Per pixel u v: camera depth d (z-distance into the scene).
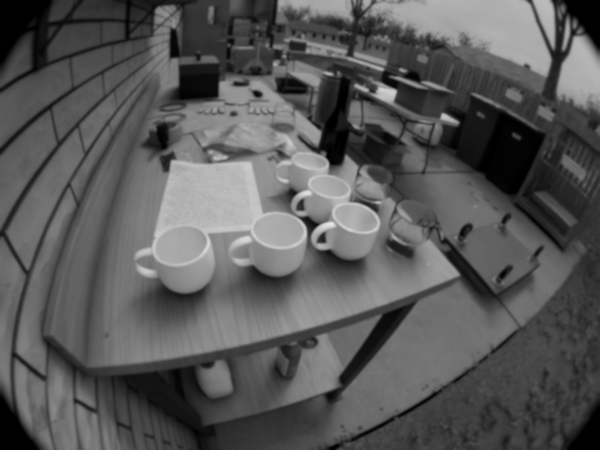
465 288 1.649
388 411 1.013
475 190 2.891
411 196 2.486
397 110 2.222
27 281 0.195
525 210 2.788
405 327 1.379
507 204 2.794
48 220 0.270
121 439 0.286
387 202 0.654
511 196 3.018
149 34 0.979
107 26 0.413
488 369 1.171
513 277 1.600
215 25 4.096
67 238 0.305
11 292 0.153
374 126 3.117
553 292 1.695
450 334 1.359
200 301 0.376
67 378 0.218
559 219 2.287
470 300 1.570
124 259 0.407
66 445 0.139
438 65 4.221
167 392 0.468
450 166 3.323
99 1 0.312
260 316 0.374
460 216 2.358
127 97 0.733
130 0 0.513
